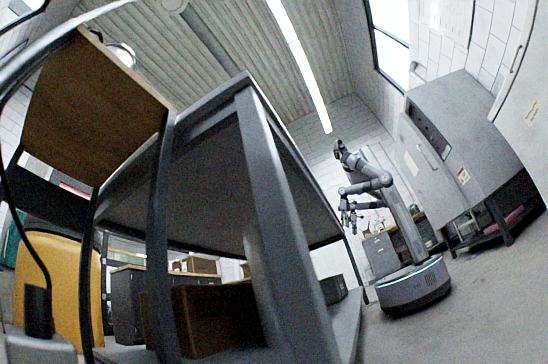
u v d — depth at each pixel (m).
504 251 0.722
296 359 0.190
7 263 0.801
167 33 2.993
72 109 0.345
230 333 0.606
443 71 1.657
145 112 0.456
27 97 1.454
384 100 3.875
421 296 0.815
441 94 1.348
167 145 0.421
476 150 1.053
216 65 3.981
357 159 1.304
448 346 0.340
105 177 0.595
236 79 0.466
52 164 0.440
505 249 0.736
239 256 1.865
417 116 1.526
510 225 0.764
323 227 1.743
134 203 0.765
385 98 3.772
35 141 0.340
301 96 5.326
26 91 1.418
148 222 0.315
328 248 4.146
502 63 0.773
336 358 0.186
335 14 3.413
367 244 3.272
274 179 0.315
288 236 0.267
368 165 1.245
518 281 0.336
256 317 0.775
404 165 2.248
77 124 0.387
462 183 1.192
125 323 1.372
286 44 3.878
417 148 1.609
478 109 1.123
